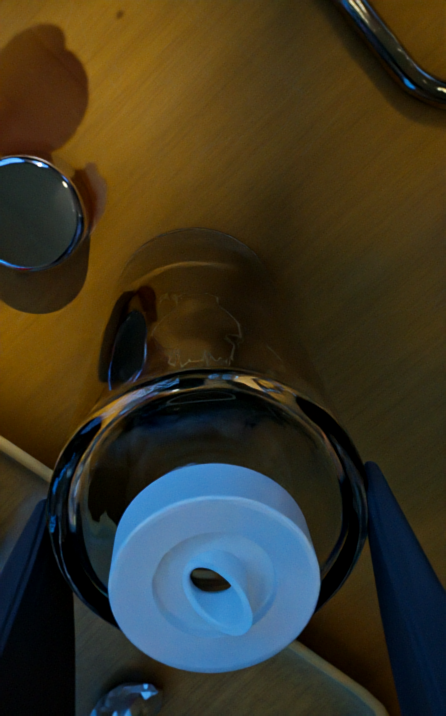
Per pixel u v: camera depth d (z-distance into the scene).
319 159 0.226
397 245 0.238
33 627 0.115
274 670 0.293
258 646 0.107
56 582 0.126
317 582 0.103
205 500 0.097
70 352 0.244
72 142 0.220
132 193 0.227
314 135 0.224
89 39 0.211
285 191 0.229
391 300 0.244
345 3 0.204
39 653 0.117
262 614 0.106
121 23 0.210
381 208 0.233
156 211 0.229
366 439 0.263
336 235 0.235
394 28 0.214
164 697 0.295
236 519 0.099
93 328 0.242
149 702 0.279
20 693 0.109
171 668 0.290
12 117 0.216
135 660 0.287
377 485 0.118
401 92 0.221
